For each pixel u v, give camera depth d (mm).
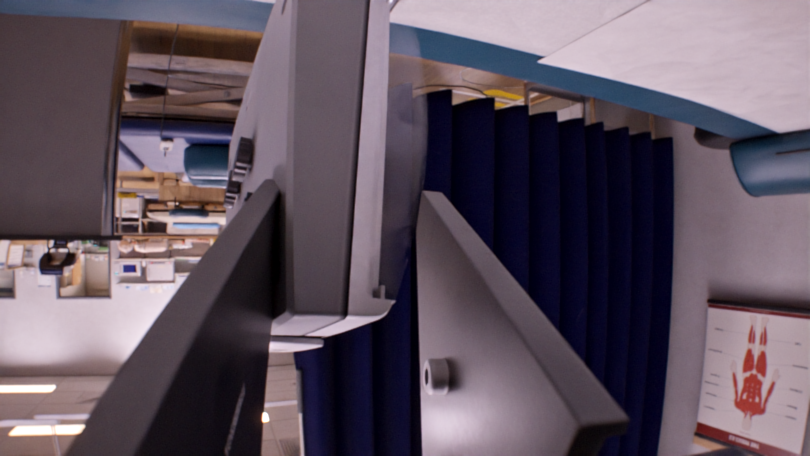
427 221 88
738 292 1449
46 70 556
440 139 1161
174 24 1466
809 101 348
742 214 1439
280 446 4940
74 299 6735
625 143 1477
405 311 1106
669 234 1599
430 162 1175
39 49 538
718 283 1526
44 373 6438
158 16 240
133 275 7215
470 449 52
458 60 333
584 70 337
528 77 367
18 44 504
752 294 1398
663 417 1713
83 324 6800
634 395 1553
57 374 6546
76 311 6750
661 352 1608
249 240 56
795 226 1258
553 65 331
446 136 1155
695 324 1610
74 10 216
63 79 588
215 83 2147
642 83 356
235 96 1699
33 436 4286
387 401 1160
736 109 402
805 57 253
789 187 498
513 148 1291
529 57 322
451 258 68
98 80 655
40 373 6404
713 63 293
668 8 222
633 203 1584
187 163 1592
